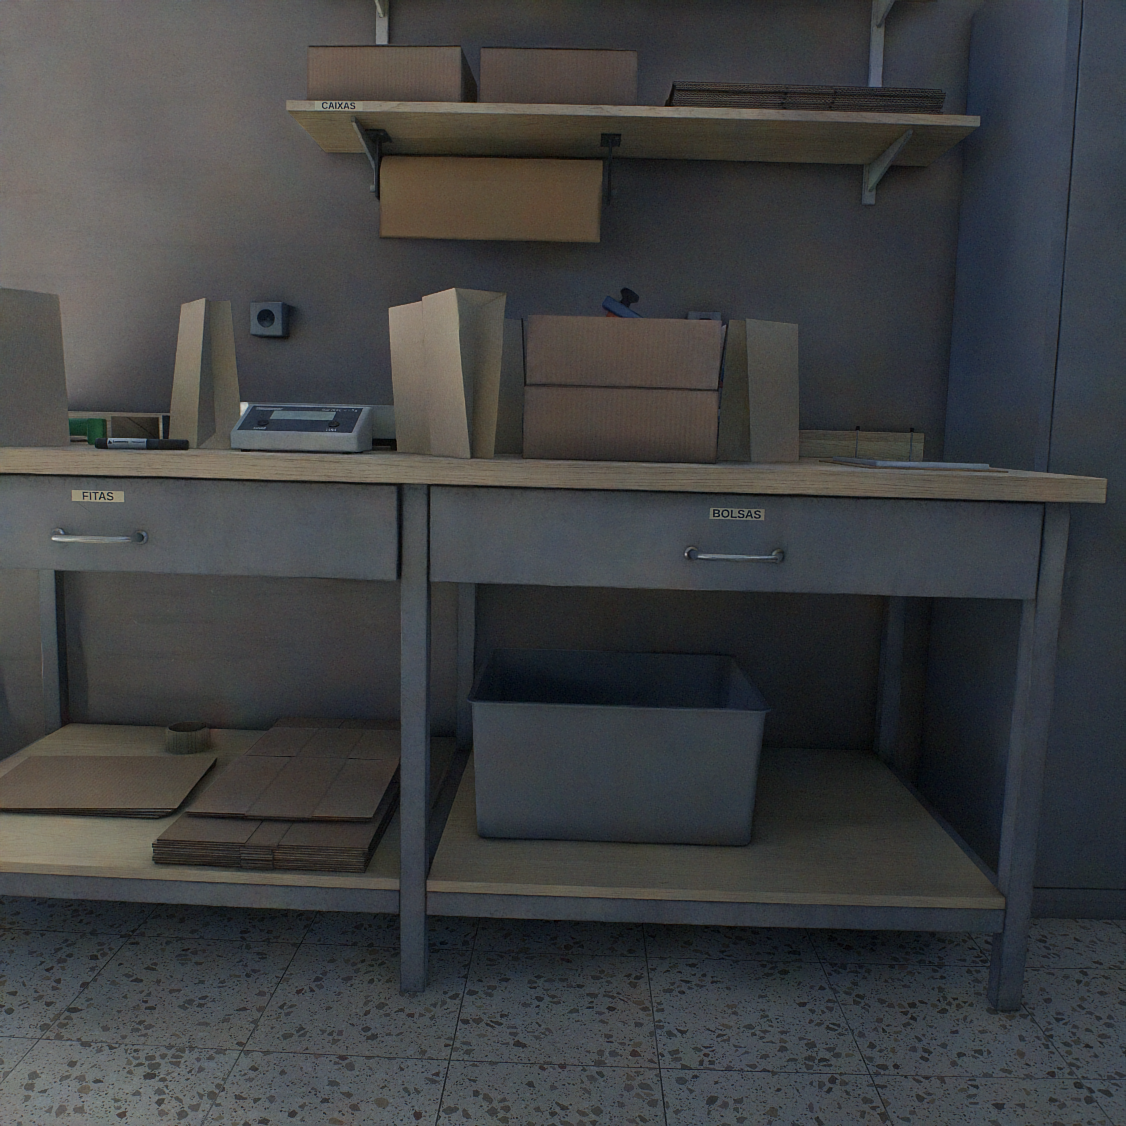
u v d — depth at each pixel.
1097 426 1.718
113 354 2.192
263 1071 1.350
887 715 2.181
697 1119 1.279
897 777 2.106
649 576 1.451
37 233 2.162
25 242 2.165
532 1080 1.350
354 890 1.536
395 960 1.648
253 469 1.414
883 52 2.074
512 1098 1.311
